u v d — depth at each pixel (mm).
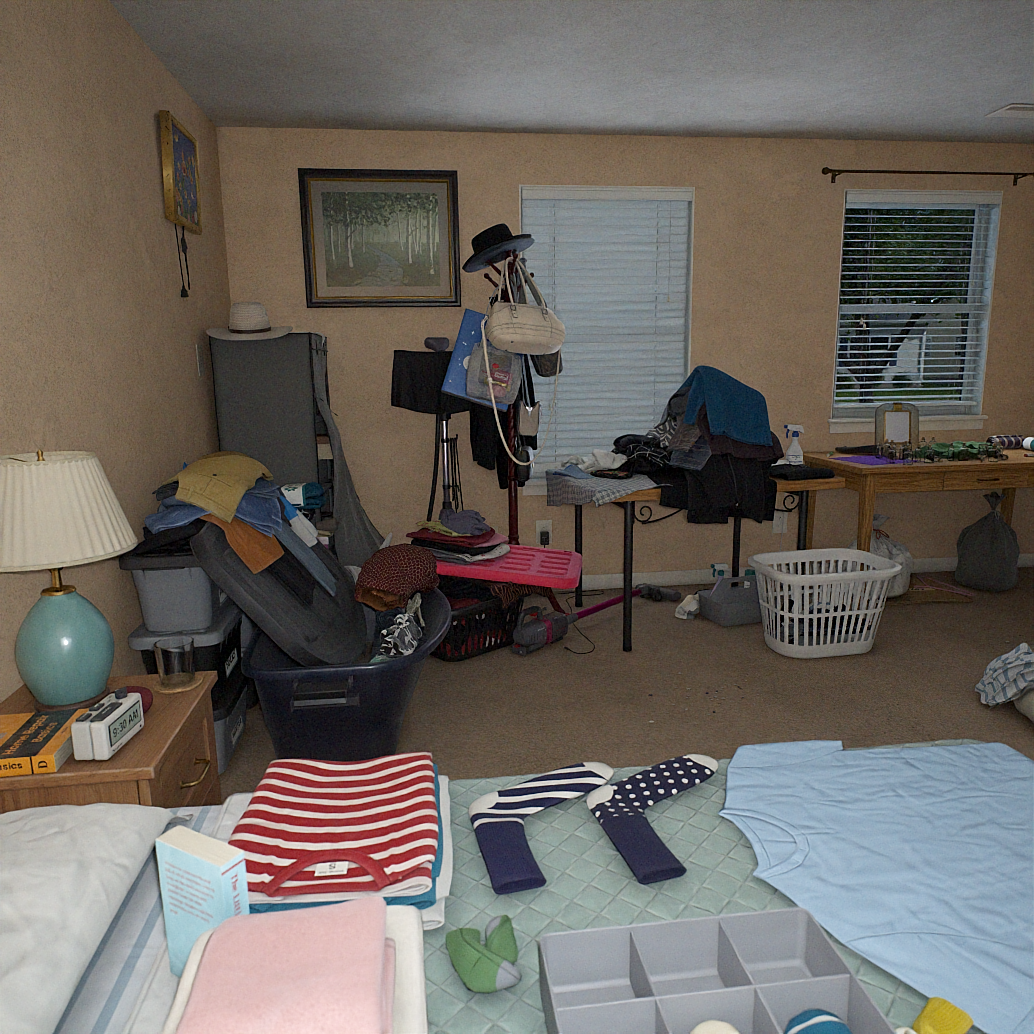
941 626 3797
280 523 2798
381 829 1113
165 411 2897
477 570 3455
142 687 1580
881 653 3461
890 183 4298
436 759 2589
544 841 1180
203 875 856
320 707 2391
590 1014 780
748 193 4210
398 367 3787
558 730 2781
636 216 4201
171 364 2989
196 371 3322
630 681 3199
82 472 1513
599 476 3753
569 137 4041
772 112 3737
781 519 4584
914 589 4360
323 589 2949
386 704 2472
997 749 1407
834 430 4514
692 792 1306
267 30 2744
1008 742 2644
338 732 2472
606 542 4480
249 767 2556
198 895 867
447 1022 858
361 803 1181
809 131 4057
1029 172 4385
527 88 3361
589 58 3041
